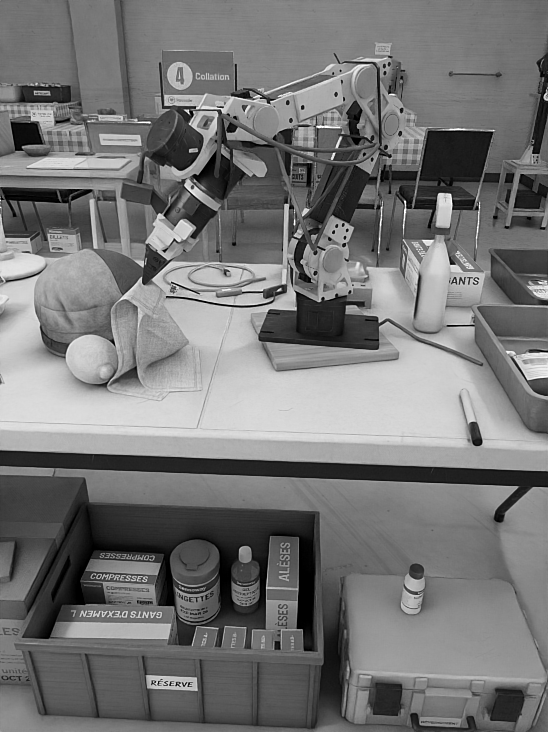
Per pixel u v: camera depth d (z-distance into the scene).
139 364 0.925
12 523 1.332
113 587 1.341
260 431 0.823
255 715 1.174
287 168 3.351
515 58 5.970
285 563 1.353
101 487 1.849
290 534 1.456
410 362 1.013
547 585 1.534
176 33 5.991
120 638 1.196
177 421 0.839
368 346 1.016
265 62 6.079
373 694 1.160
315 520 1.401
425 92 6.146
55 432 0.823
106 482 1.871
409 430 0.829
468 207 3.592
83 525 1.421
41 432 0.824
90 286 0.958
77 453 0.880
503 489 1.873
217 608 1.418
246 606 1.414
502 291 1.331
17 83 6.266
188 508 1.431
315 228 0.997
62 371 0.964
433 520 1.742
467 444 0.807
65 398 0.889
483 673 1.136
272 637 1.256
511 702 1.128
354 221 4.879
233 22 5.926
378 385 0.941
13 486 1.446
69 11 5.940
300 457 0.825
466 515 1.763
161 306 0.894
